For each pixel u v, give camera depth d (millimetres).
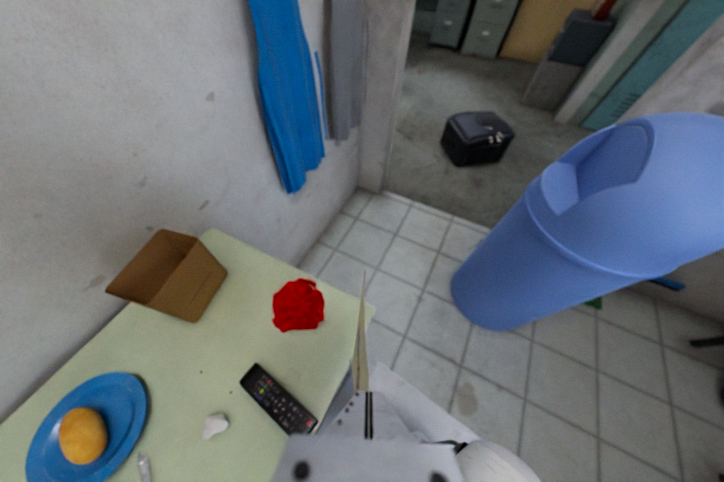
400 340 1285
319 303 612
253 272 671
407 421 575
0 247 408
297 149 929
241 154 777
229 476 443
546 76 2359
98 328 605
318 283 654
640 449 1042
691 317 1356
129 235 580
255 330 585
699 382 1181
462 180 1966
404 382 619
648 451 1039
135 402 493
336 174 1485
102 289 576
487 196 1868
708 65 735
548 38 2984
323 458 90
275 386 503
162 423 485
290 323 559
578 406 1127
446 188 1915
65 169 438
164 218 639
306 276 665
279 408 482
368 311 612
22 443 468
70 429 436
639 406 1127
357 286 1455
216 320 598
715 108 790
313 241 1600
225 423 469
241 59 646
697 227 527
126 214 555
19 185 398
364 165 1724
